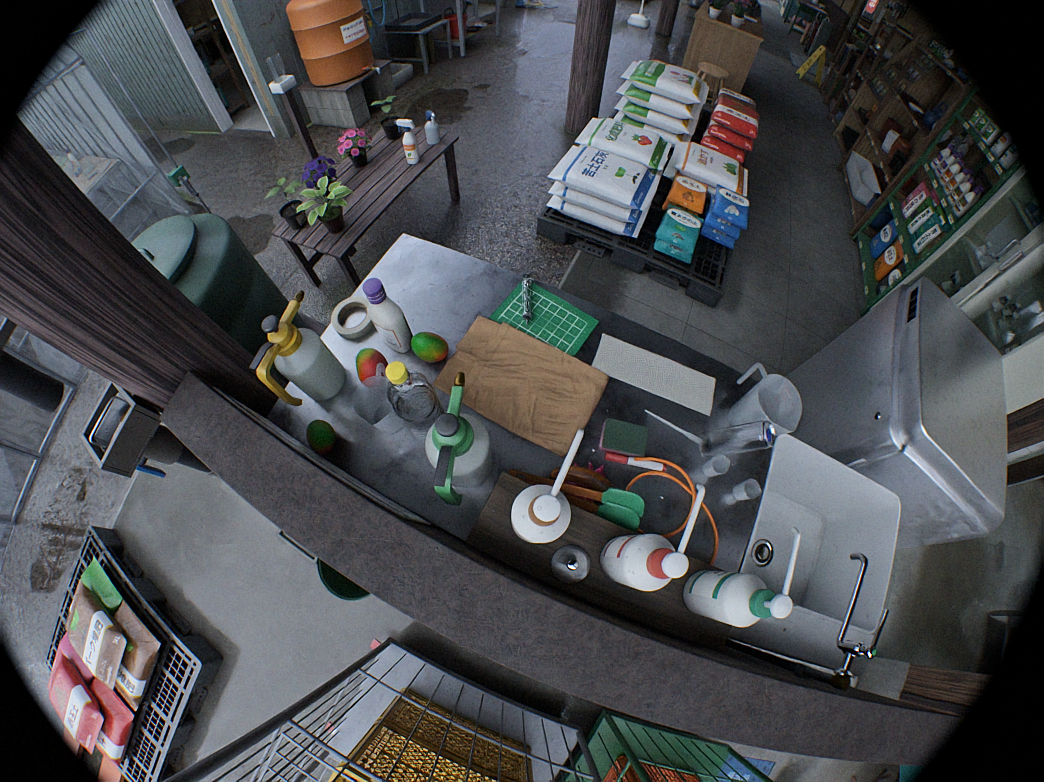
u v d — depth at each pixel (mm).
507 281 967
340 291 2005
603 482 702
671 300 1964
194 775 265
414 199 2279
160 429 666
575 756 1046
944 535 772
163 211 2464
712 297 1882
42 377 373
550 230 2060
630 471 783
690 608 567
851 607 537
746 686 404
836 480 824
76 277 338
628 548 493
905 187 1717
